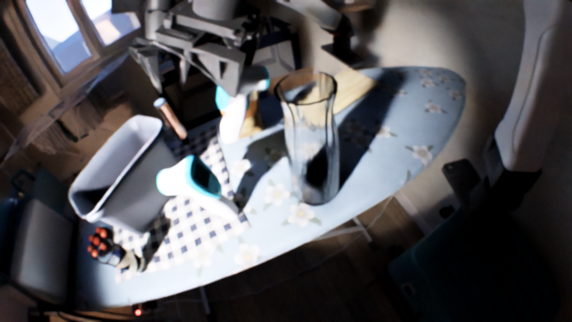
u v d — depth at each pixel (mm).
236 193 375
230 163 426
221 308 943
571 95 181
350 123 444
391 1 635
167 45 189
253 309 927
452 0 413
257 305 939
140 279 282
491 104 452
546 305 167
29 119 1279
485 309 264
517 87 128
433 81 504
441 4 457
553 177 281
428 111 430
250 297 972
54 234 308
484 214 229
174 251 313
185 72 378
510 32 295
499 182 173
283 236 309
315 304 904
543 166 314
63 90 1357
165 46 187
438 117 412
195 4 172
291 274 1029
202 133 507
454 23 453
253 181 387
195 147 477
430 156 354
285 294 962
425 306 386
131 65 1630
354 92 499
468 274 336
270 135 460
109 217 259
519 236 334
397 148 379
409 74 540
